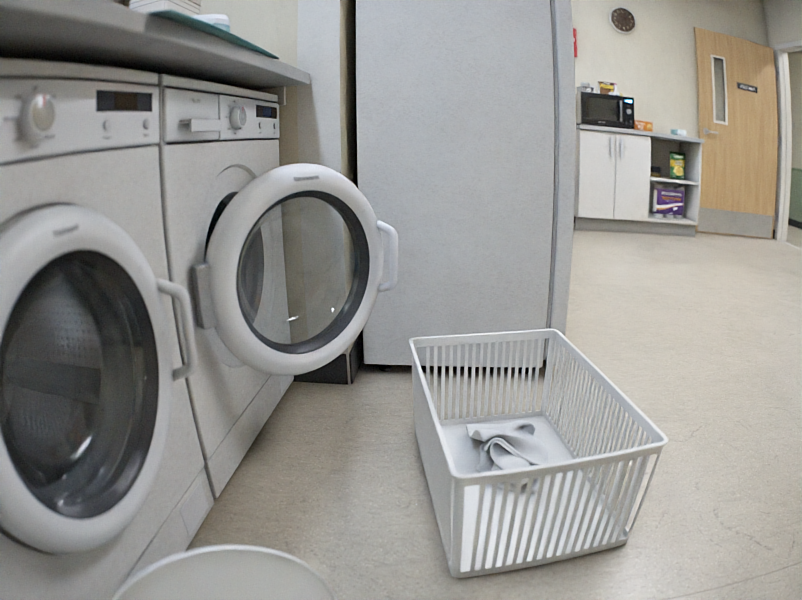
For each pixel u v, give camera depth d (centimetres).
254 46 83.7
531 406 136.4
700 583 66.4
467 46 126.2
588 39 397.2
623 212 394.9
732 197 406.3
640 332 186.2
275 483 104.4
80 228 49.5
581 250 333.0
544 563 78.9
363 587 76.0
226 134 97.3
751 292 235.7
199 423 89.7
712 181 405.9
